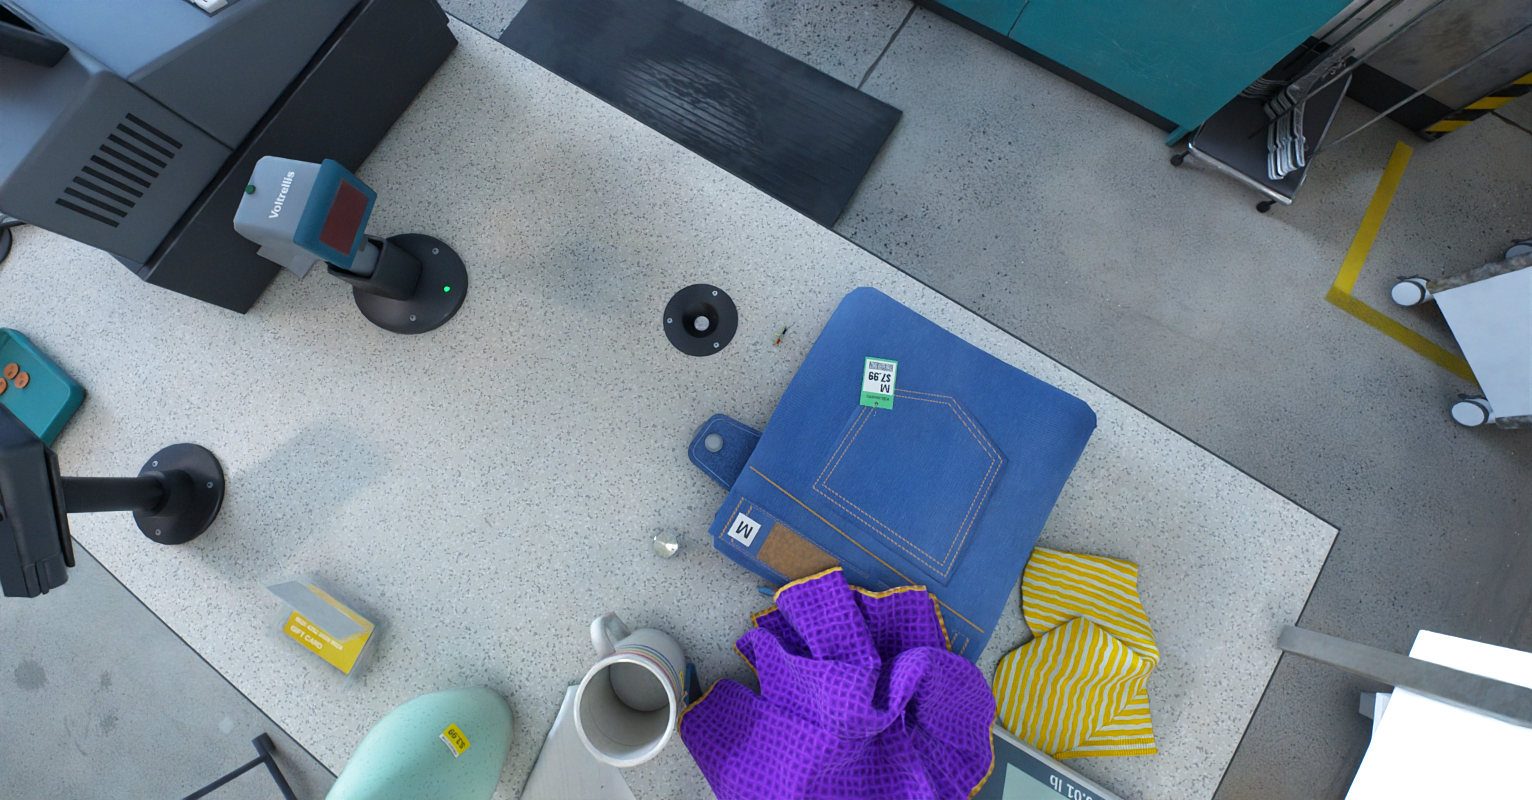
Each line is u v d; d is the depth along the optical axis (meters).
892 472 0.485
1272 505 0.515
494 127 0.625
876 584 0.469
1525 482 1.335
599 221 0.598
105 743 1.383
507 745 0.472
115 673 1.414
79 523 0.566
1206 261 1.474
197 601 0.546
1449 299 1.309
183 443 0.571
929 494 0.480
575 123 0.620
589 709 0.446
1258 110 1.450
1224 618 0.500
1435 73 1.374
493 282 0.591
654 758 0.502
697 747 0.441
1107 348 1.445
